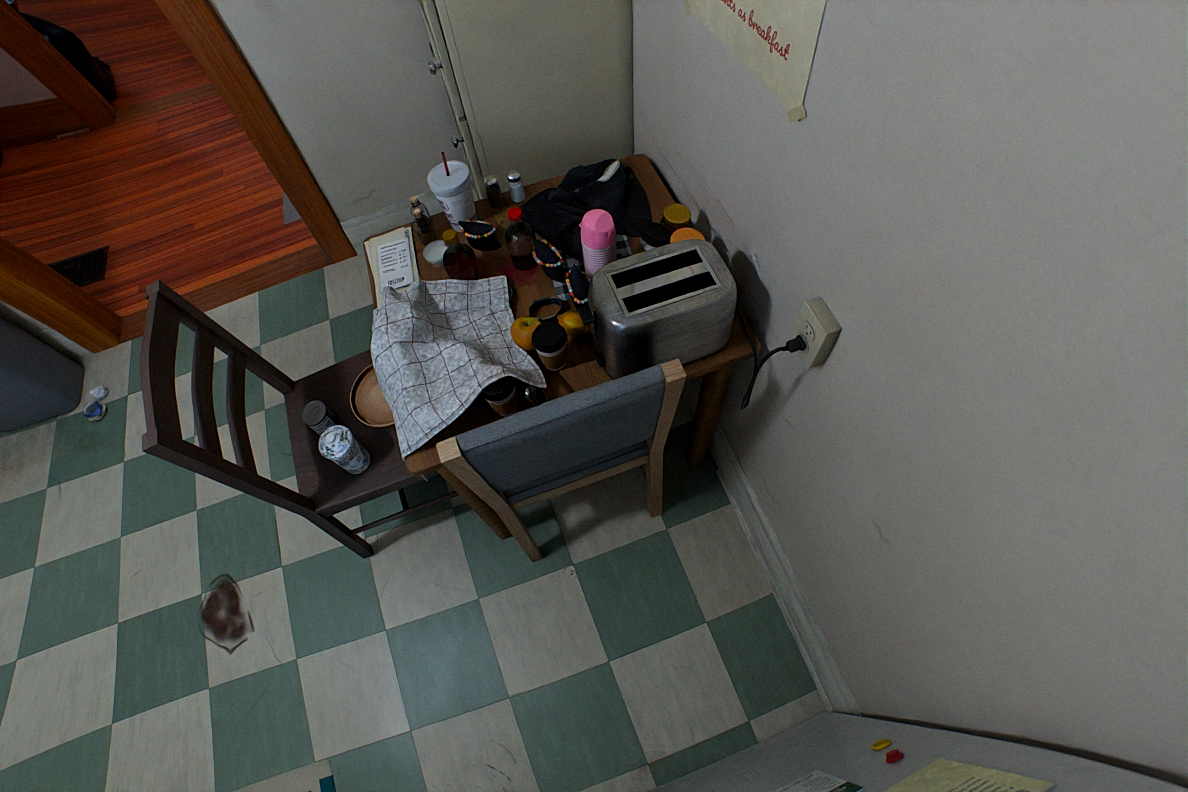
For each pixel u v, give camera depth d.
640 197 1.374
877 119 0.643
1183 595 0.455
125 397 2.030
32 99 2.668
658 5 1.088
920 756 0.795
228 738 1.484
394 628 1.636
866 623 1.151
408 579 1.705
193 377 1.111
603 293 1.018
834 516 1.153
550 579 1.701
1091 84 0.395
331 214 2.085
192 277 2.303
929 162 0.590
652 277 1.030
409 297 1.160
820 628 1.439
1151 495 0.455
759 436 1.436
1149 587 0.482
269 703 1.530
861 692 1.289
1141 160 0.381
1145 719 0.532
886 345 0.796
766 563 1.673
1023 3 0.420
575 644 1.612
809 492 1.242
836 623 1.319
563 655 1.598
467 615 1.654
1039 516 0.596
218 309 2.213
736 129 0.992
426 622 1.645
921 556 0.871
